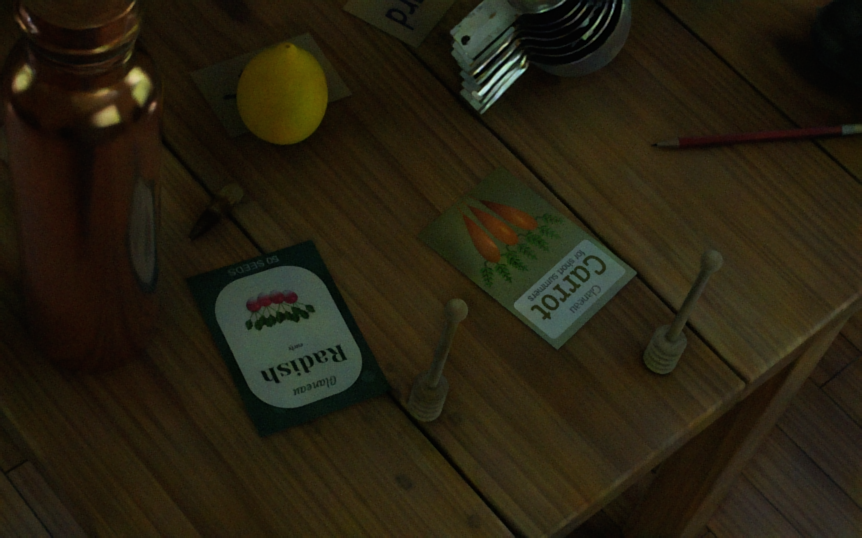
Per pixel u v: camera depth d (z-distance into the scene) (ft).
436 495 2.853
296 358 2.960
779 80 3.589
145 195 2.531
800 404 6.041
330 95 3.348
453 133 3.349
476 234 3.193
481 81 3.285
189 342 2.956
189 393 2.895
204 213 3.097
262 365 2.940
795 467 5.878
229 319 2.986
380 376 2.970
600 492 2.907
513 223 3.223
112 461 2.793
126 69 2.324
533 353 3.060
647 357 3.066
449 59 3.468
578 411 3.000
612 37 3.324
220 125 3.263
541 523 2.852
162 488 2.778
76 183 2.414
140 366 2.911
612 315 3.141
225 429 2.864
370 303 3.068
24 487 5.355
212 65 3.346
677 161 3.400
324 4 3.506
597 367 3.064
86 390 2.866
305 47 3.411
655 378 3.071
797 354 3.237
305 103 3.112
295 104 3.102
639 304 3.167
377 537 2.788
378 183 3.240
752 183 3.397
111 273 2.636
